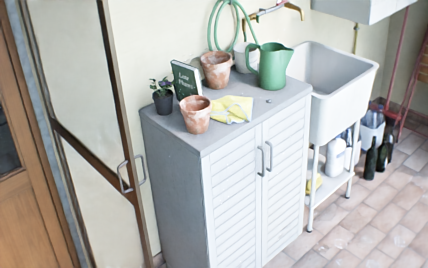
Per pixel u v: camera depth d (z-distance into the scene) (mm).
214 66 1904
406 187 2741
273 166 1995
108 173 1337
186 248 2050
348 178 2568
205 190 1715
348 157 2800
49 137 1824
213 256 1914
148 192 2126
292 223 2308
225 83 1985
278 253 2384
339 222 2541
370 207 2622
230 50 2102
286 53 1871
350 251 2359
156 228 2255
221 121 1760
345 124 2243
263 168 1869
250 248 2105
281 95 1911
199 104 1739
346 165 2831
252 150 1842
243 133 1755
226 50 2086
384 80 3429
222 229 1888
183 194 1859
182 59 1979
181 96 1829
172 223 2065
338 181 2544
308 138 2189
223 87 1990
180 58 1969
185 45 1962
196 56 2030
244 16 2150
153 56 1864
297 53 2480
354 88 2149
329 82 2503
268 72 1907
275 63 1885
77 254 2176
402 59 3239
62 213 2074
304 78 2595
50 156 1858
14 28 1568
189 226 1933
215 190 1759
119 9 1674
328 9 2392
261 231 2129
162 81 1797
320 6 2426
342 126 2228
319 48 2481
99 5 965
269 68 1898
